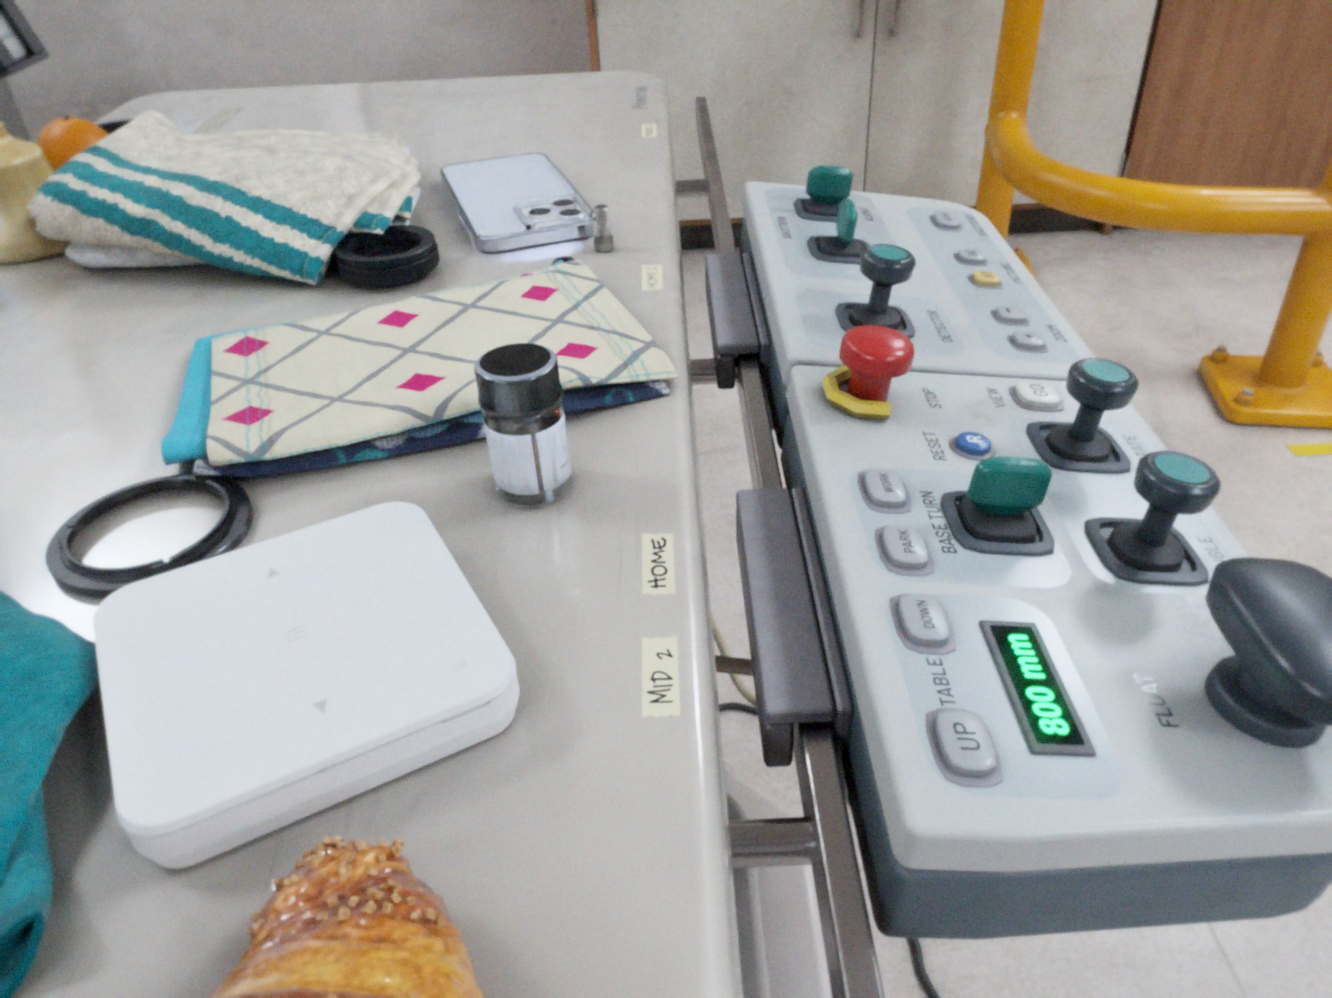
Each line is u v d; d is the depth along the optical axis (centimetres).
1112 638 31.2
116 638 30.2
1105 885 27.0
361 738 26.7
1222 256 249.2
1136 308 228.0
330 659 29.1
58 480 41.2
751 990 46.0
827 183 59.6
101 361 49.7
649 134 77.4
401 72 289.4
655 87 89.0
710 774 28.1
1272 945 106.0
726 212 68.8
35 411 45.9
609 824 26.6
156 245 56.3
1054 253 255.0
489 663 28.7
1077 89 240.4
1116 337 217.1
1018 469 34.0
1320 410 183.8
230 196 56.4
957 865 25.5
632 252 58.4
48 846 26.4
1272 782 27.0
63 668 29.7
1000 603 32.1
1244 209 172.7
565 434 37.9
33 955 23.4
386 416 41.1
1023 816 25.4
